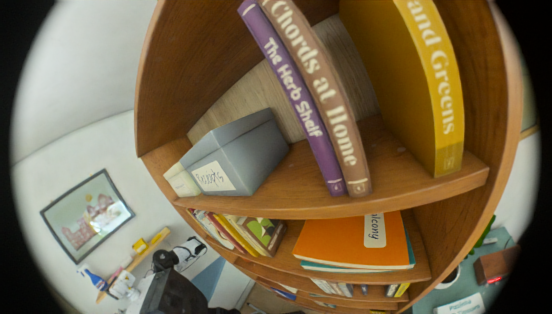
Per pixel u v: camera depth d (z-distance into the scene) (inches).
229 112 18.34
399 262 5.44
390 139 6.12
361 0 2.57
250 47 9.37
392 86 4.21
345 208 4.37
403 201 3.22
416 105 2.93
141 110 8.06
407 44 2.02
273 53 3.54
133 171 30.09
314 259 9.75
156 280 11.41
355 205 4.13
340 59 9.99
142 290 9.52
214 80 11.90
